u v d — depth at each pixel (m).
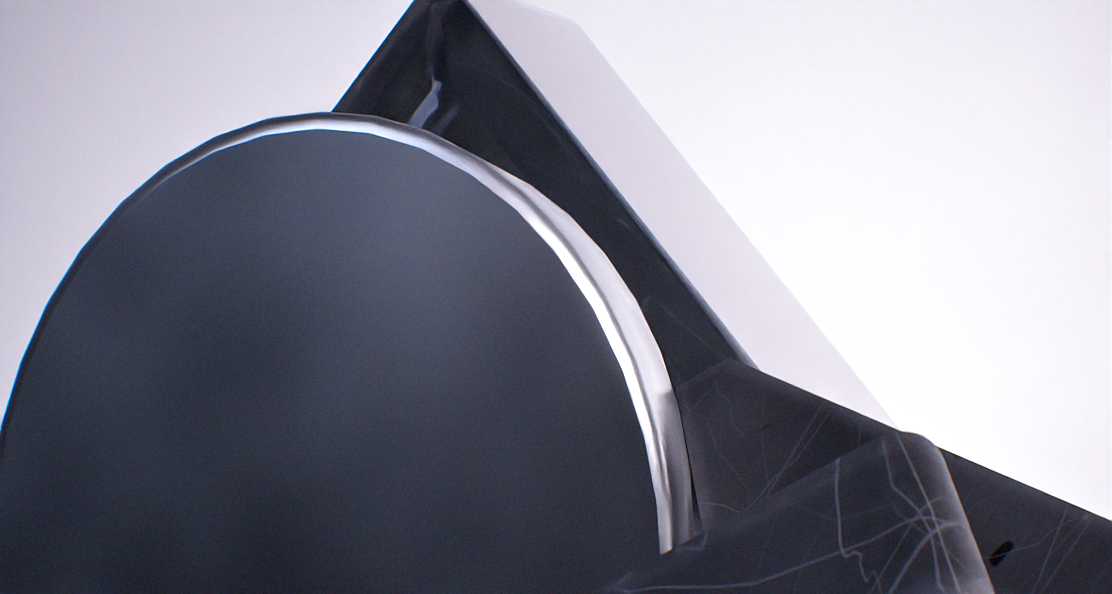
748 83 0.512
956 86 0.484
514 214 0.089
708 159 0.502
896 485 0.056
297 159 0.091
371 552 0.090
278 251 0.091
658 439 0.089
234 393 0.091
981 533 0.090
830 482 0.058
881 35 0.504
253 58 0.600
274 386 0.091
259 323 0.091
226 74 0.600
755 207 0.487
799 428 0.103
